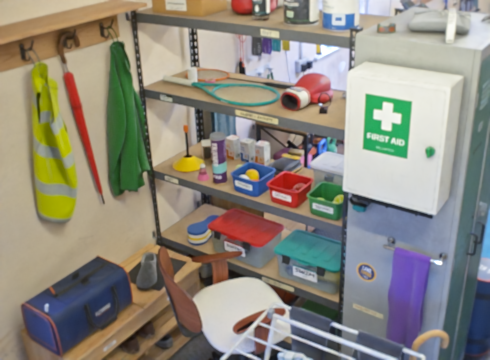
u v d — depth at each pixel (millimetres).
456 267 2345
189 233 3232
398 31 2127
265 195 2868
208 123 3607
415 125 1948
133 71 2974
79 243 2931
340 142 4587
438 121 1896
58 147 2462
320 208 2642
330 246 2916
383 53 2073
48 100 2423
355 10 2274
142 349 2941
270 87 2915
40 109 2431
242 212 3238
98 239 3037
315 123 2461
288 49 4070
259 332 2391
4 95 2387
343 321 2684
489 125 2260
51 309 2473
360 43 2108
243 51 3743
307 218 2678
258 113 2604
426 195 2025
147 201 3295
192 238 3234
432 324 2407
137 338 3014
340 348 2876
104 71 2812
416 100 1912
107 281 2661
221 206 3701
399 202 2097
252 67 3870
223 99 2713
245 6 2586
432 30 2076
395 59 2056
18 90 2438
